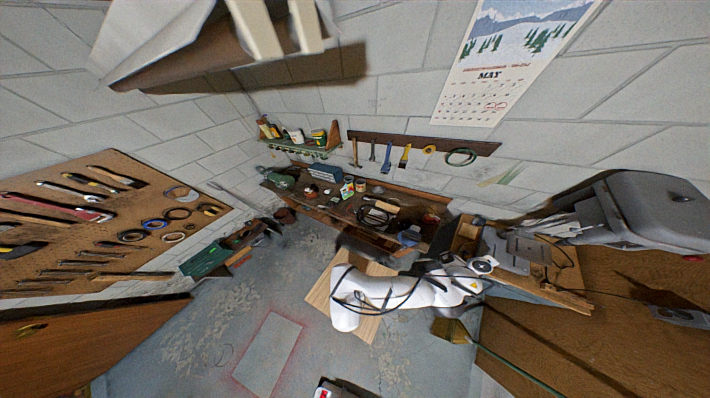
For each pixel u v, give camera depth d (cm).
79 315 95.7
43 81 62.5
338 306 44.0
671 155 46.2
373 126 88.4
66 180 76.2
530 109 52.1
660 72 36.5
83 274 94.2
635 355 53.6
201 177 122.5
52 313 96.3
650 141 45.9
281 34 20.1
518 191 79.8
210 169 124.7
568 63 41.3
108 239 97.7
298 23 18.1
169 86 87.8
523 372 65.3
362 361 112.0
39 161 69.8
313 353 118.3
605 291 68.8
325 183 152.5
